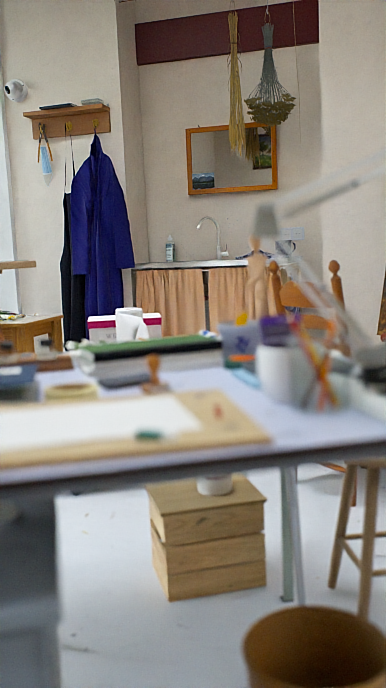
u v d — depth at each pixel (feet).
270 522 7.988
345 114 11.891
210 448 2.843
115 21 12.827
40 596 2.936
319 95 13.151
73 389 4.099
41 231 13.884
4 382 3.947
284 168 13.535
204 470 3.067
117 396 3.835
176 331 13.199
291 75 13.234
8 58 13.511
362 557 5.552
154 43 13.737
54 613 2.859
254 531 6.402
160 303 13.268
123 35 13.186
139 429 2.959
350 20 11.641
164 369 4.750
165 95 13.951
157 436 2.887
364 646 4.093
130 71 13.554
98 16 12.899
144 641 5.674
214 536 6.306
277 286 8.700
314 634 4.271
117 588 6.589
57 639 4.270
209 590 6.364
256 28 13.167
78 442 2.938
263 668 4.147
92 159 12.951
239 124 12.634
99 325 9.756
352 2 11.590
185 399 3.679
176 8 13.628
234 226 13.977
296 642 4.272
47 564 3.237
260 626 4.144
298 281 3.587
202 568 6.318
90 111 13.032
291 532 5.781
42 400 4.004
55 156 13.557
